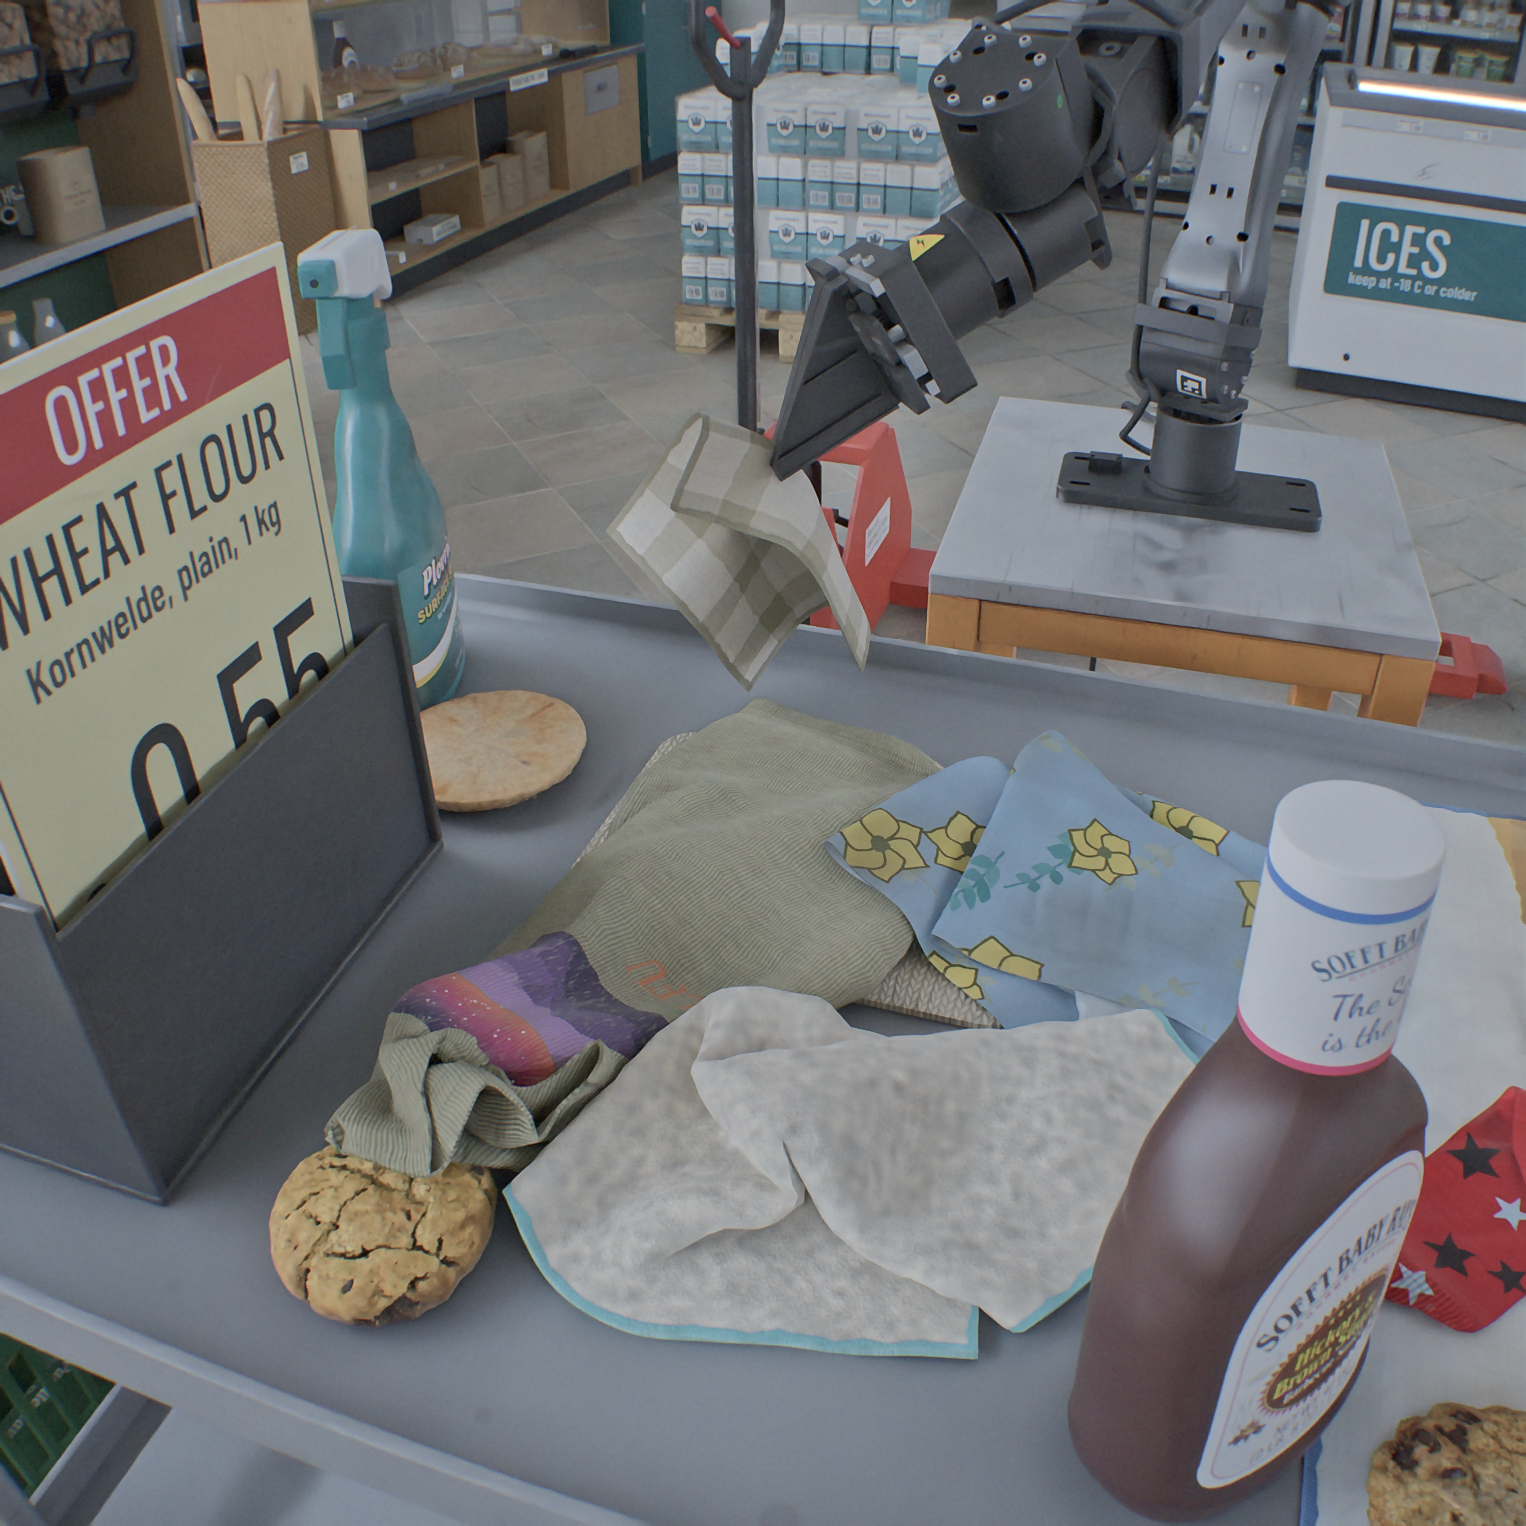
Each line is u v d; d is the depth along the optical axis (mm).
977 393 3765
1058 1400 436
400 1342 451
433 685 762
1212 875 644
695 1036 535
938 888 627
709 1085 496
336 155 4191
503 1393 436
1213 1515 401
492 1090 496
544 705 761
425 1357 446
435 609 750
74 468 420
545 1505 383
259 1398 408
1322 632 816
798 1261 479
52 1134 487
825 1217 471
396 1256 450
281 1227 462
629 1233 472
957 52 603
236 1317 456
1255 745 762
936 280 649
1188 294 858
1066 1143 502
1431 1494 392
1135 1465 373
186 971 496
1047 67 580
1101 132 632
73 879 450
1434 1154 516
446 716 754
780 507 696
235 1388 410
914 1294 466
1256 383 3910
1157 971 594
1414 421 3693
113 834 467
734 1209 473
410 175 4478
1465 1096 543
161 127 2607
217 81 4159
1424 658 808
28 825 425
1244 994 332
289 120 4167
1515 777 730
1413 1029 576
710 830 636
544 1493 386
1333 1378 386
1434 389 3742
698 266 3901
